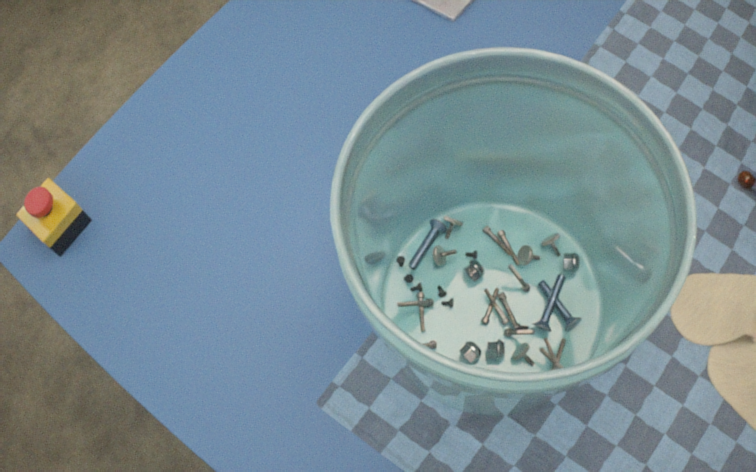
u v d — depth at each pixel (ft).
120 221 3.044
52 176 6.097
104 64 6.563
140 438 5.121
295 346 2.774
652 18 3.299
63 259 2.991
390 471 2.562
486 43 3.286
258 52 3.353
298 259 2.917
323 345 2.769
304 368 2.737
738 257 2.784
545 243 2.772
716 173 2.943
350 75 3.260
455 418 2.609
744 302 2.673
